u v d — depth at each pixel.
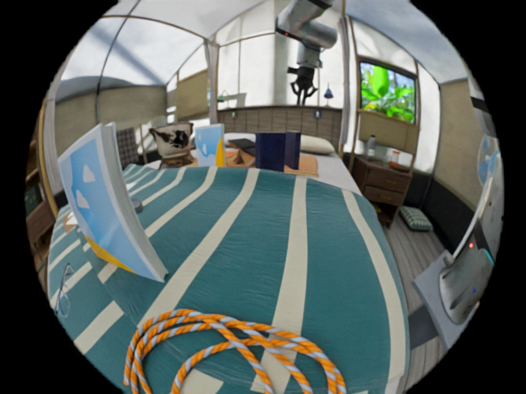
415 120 0.870
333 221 0.302
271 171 0.458
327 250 0.227
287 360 0.078
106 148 0.075
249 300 0.152
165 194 0.418
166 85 1.795
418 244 0.782
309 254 0.222
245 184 0.453
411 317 0.120
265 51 1.196
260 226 0.292
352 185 0.517
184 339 0.092
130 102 1.334
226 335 0.098
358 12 0.415
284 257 0.219
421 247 0.740
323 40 0.272
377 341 0.072
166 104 1.981
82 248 0.141
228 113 1.621
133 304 0.107
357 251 0.212
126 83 1.093
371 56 0.785
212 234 0.264
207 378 0.055
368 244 0.221
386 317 0.095
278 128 1.496
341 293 0.151
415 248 0.755
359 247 0.219
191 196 0.408
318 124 1.321
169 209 0.337
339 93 1.166
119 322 0.071
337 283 0.166
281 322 0.125
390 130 1.036
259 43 1.150
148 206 0.345
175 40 0.958
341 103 1.206
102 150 0.070
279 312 0.137
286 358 0.080
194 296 0.148
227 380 0.057
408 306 0.380
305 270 0.194
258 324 0.118
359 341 0.083
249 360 0.078
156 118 1.931
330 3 0.108
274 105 1.360
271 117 1.468
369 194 1.003
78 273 0.085
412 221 0.951
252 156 0.692
